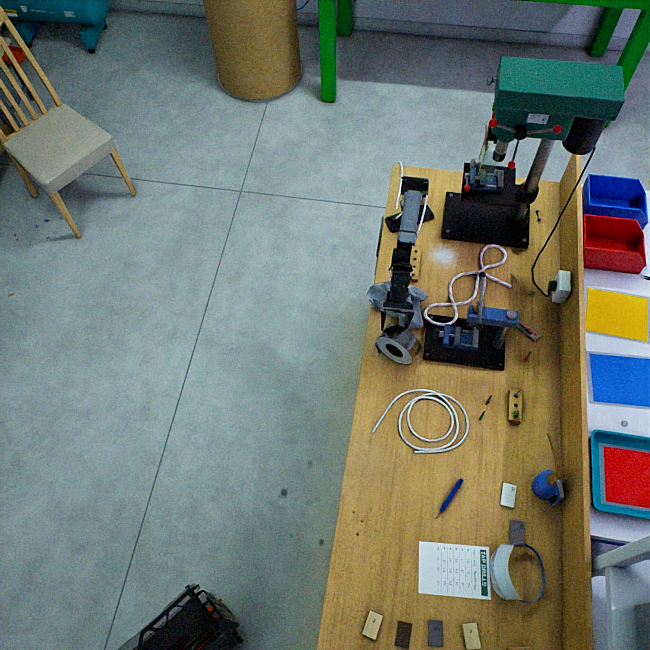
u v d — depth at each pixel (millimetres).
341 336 3261
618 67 1846
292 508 2855
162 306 3389
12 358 3275
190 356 3240
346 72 4195
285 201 3697
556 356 2177
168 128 4015
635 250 2365
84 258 3559
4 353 3291
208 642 2368
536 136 1974
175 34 4448
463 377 2153
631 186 2405
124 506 2889
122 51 4384
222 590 2703
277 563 2746
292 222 3622
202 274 3477
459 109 3994
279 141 3925
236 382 3161
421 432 2067
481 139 3866
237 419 3068
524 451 2024
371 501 1968
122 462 2988
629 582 1572
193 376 3186
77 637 2638
